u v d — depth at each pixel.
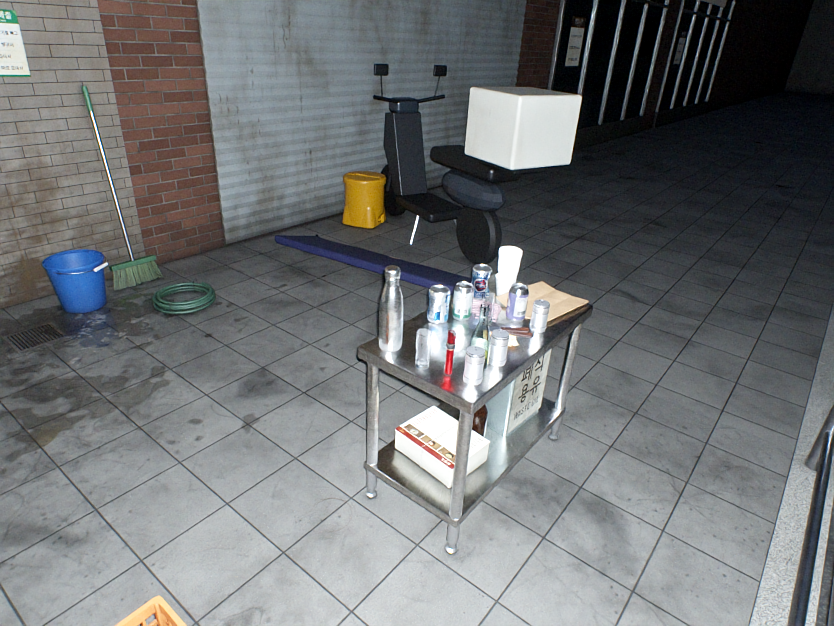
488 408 2.022
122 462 2.015
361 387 2.514
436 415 1.960
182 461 2.036
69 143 2.991
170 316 3.016
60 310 3.011
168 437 2.148
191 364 2.609
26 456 2.017
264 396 2.415
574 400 2.511
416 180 4.485
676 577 1.702
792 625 1.373
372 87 4.596
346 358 2.727
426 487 1.769
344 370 2.631
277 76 3.857
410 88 4.966
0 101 2.697
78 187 3.097
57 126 2.921
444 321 1.801
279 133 4.021
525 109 2.958
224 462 2.042
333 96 4.308
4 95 2.702
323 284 3.493
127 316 2.990
